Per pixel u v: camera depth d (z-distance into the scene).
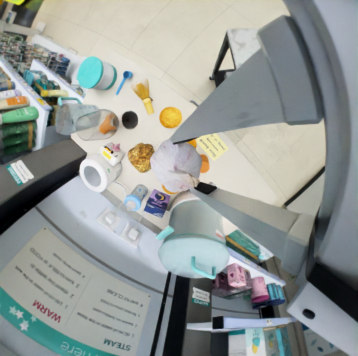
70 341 0.134
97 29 0.799
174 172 0.115
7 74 0.212
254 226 0.068
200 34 0.813
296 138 1.105
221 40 0.816
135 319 0.292
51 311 0.162
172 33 0.834
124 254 0.456
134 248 0.504
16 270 0.158
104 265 0.374
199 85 1.060
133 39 0.880
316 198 1.054
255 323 0.266
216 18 0.702
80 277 0.288
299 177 1.292
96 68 0.277
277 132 1.128
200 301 0.392
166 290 0.443
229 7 0.611
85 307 0.233
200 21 0.741
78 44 0.877
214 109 0.056
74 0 0.512
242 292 0.489
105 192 0.582
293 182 1.336
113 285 0.340
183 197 0.483
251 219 0.068
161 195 0.541
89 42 0.877
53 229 0.323
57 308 0.179
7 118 0.192
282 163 1.262
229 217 0.090
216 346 0.326
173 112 0.381
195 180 0.099
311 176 1.251
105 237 0.451
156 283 0.448
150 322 0.313
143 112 0.422
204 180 0.510
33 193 0.299
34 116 0.289
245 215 0.072
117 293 0.328
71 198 0.445
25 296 0.136
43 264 0.231
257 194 0.504
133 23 0.785
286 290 1.091
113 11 0.692
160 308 0.373
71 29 0.755
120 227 0.529
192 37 0.838
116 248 0.451
